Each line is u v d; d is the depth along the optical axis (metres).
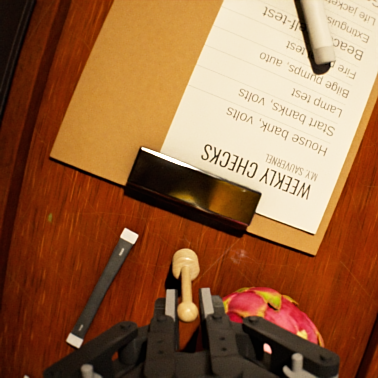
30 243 0.312
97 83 0.309
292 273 0.347
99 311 0.323
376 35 0.339
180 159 0.323
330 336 0.356
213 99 0.324
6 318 0.311
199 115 0.323
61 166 0.313
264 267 0.342
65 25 0.306
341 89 0.337
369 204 0.354
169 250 0.330
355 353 0.361
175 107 0.320
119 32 0.309
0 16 0.226
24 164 0.303
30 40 0.277
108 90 0.311
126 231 0.320
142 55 0.313
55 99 0.309
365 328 0.361
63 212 0.315
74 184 0.315
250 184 0.331
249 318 0.208
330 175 0.340
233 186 0.317
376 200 0.355
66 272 0.318
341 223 0.351
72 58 0.309
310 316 0.352
